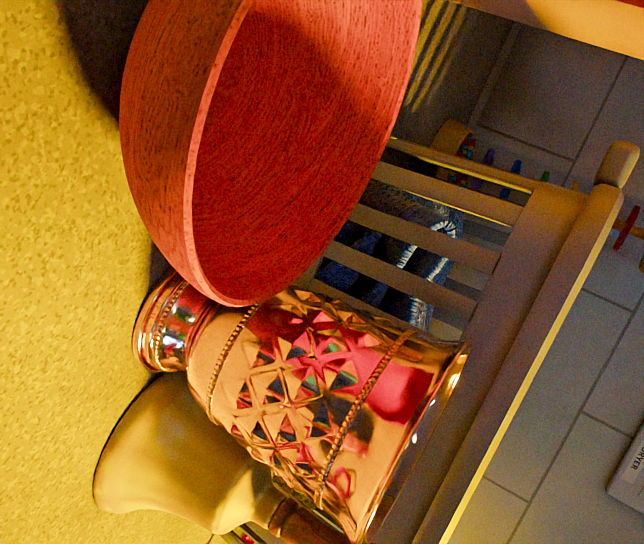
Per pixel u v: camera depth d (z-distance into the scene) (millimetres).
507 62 571
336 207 233
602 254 548
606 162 300
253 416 219
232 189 220
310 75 226
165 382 275
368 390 204
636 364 541
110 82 176
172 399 275
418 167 463
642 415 541
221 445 274
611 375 549
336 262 326
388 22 211
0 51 143
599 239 262
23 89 152
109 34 168
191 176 134
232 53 205
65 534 267
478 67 523
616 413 549
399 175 309
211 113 210
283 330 222
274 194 230
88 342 221
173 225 144
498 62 569
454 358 205
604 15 260
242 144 223
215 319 231
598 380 553
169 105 131
